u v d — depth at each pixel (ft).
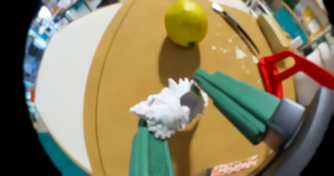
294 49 0.789
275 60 0.454
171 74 0.492
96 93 0.416
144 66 0.497
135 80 0.467
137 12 0.655
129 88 0.450
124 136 0.359
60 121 0.254
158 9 0.673
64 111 0.307
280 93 0.472
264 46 0.642
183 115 0.233
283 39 0.536
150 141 0.175
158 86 0.467
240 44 0.605
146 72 0.486
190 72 0.503
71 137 0.246
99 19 0.634
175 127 0.221
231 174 0.287
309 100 0.282
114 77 0.462
